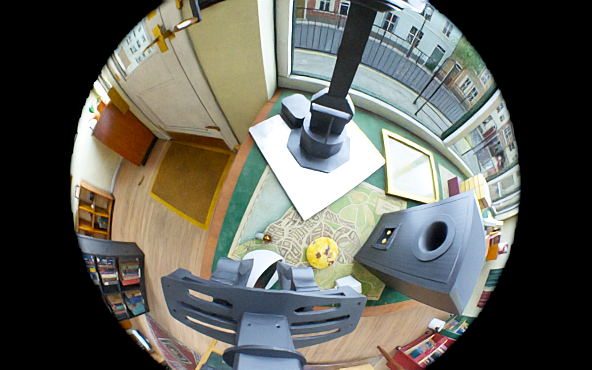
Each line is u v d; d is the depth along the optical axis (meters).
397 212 0.298
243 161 0.405
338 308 0.065
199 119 0.711
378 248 0.262
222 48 0.254
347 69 0.173
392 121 0.496
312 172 0.388
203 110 0.607
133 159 0.815
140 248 0.736
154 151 1.087
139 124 0.761
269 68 0.370
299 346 0.052
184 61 0.275
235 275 0.088
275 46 0.322
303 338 0.055
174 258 0.787
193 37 0.177
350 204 0.377
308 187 0.375
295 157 0.390
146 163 1.036
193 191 0.976
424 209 0.201
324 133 0.333
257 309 0.056
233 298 0.055
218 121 0.698
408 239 0.195
